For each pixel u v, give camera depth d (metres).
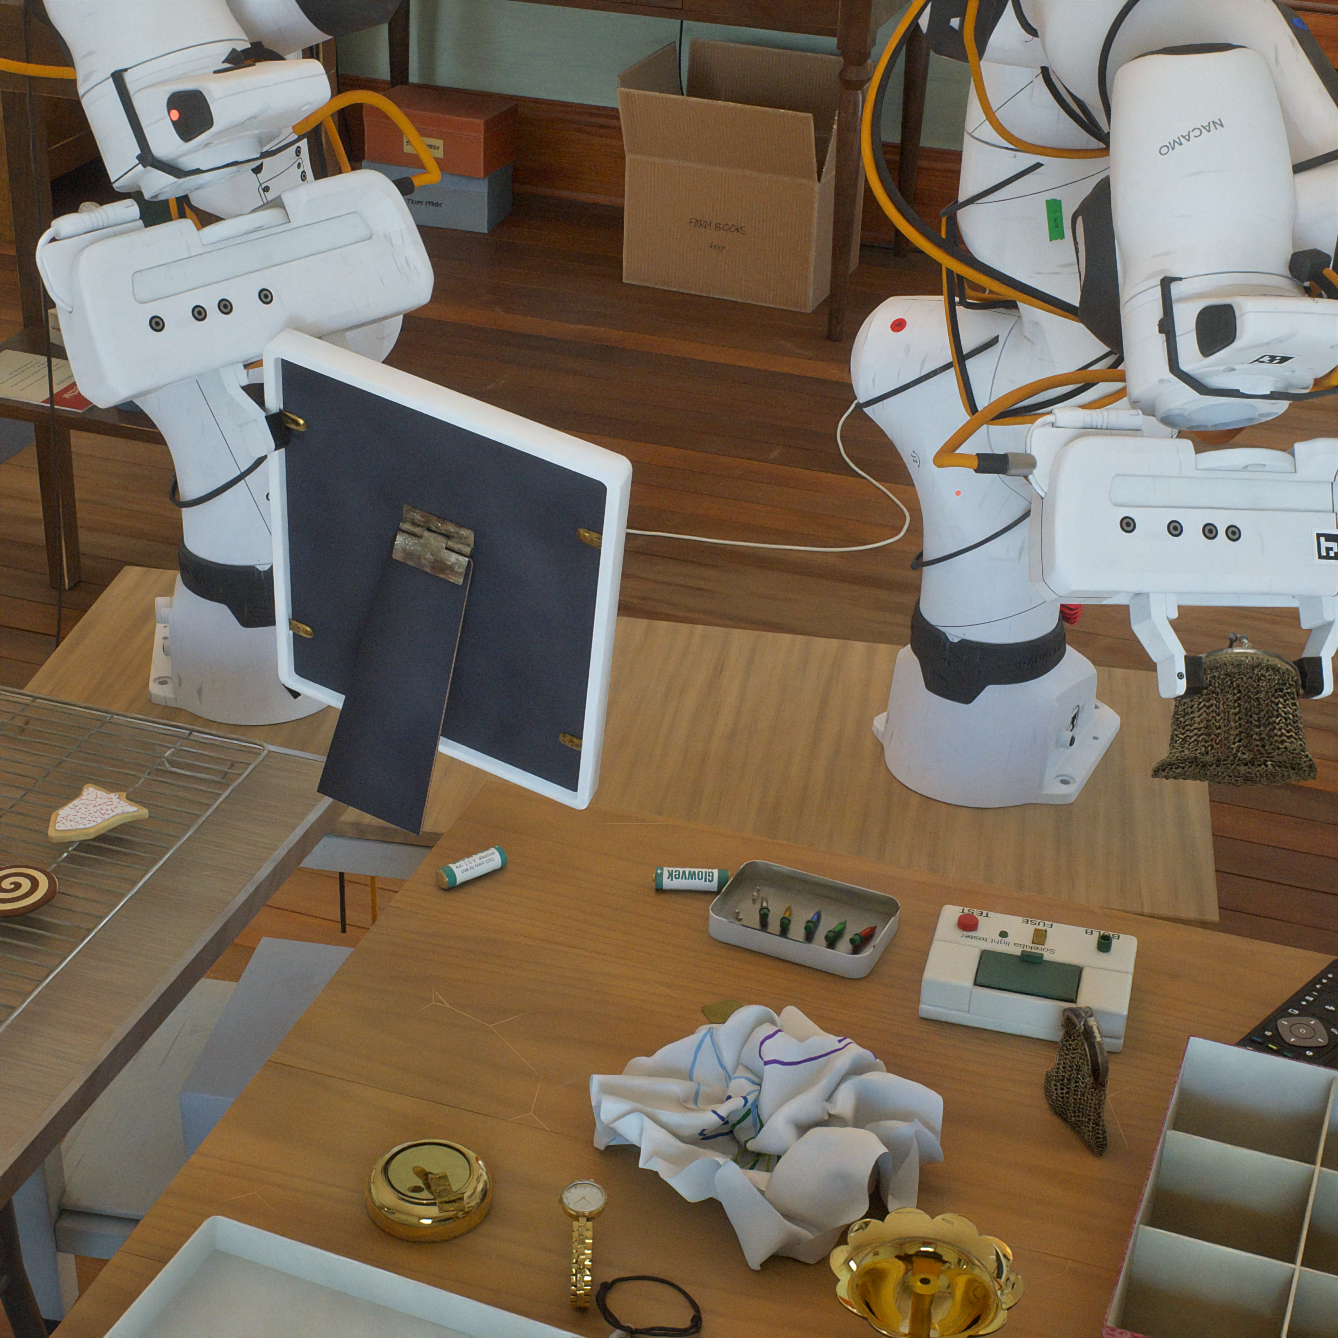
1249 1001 1.455
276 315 1.154
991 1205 1.282
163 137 1.107
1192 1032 1.425
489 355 4.346
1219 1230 1.240
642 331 4.484
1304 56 1.280
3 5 2.667
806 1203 1.239
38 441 3.344
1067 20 1.341
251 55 1.130
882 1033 1.415
